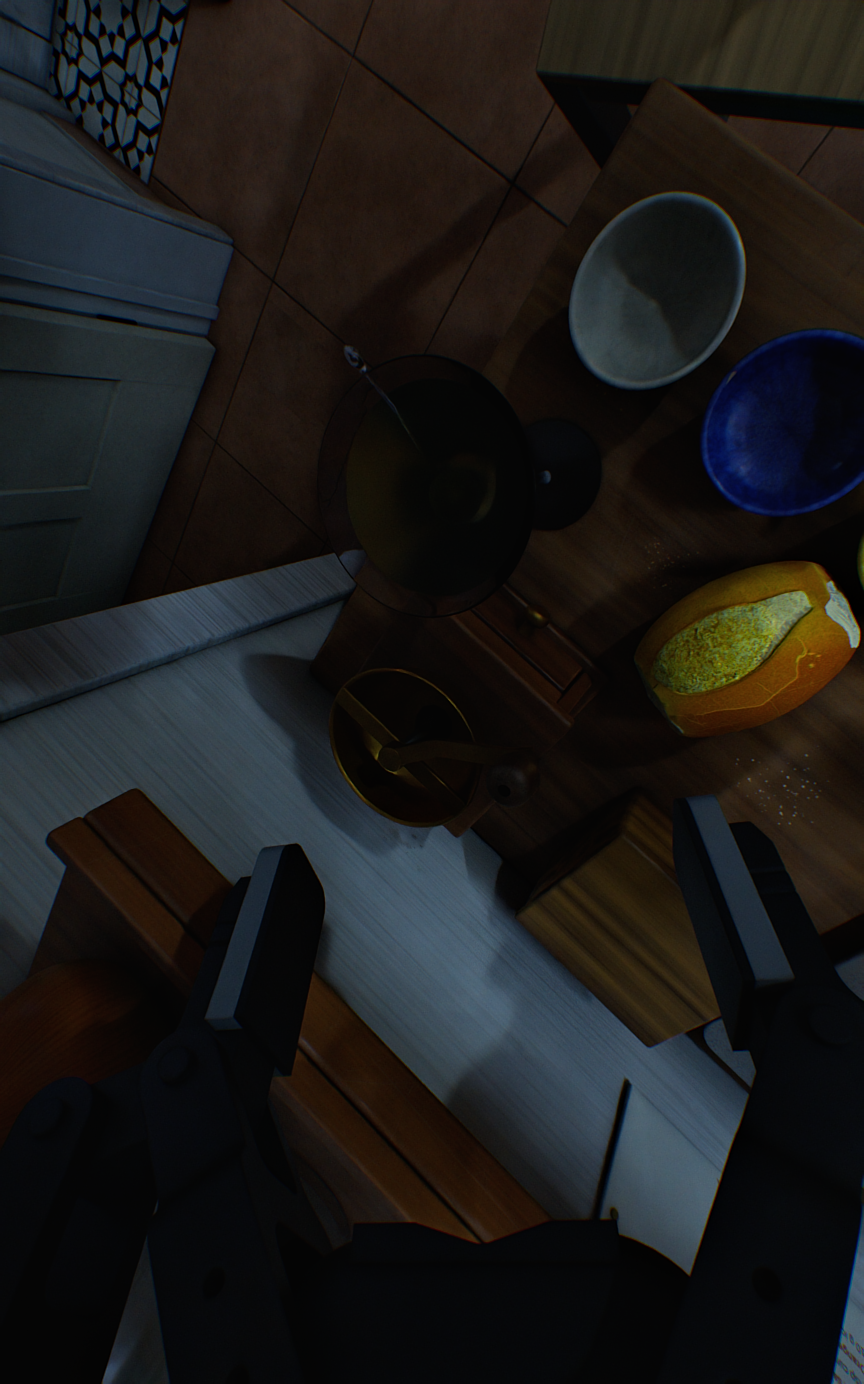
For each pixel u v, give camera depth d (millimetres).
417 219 1204
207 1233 71
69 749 397
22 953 312
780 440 335
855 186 915
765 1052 78
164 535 1821
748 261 324
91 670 429
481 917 488
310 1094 185
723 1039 480
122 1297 91
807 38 407
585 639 436
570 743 470
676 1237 392
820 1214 62
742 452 343
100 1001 198
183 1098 89
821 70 409
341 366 1383
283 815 451
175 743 443
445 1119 201
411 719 407
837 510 344
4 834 344
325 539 1567
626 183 336
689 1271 382
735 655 333
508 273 1165
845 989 86
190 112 1336
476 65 1074
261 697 518
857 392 309
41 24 1387
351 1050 200
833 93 411
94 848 199
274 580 613
